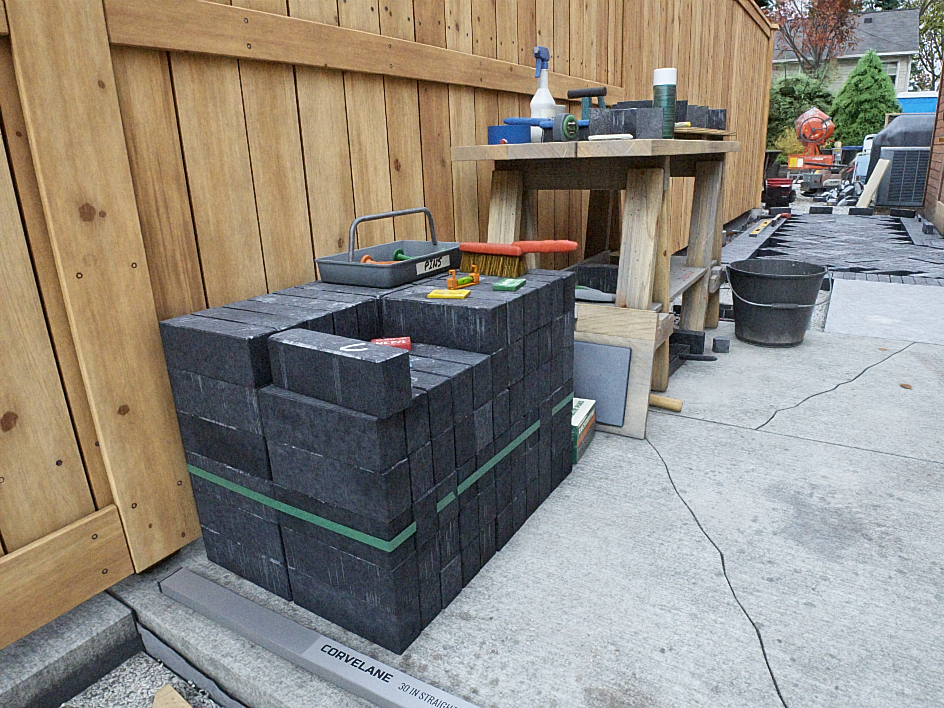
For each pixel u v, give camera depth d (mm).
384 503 833
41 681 907
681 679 854
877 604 972
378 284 1194
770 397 1814
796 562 1088
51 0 820
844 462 1425
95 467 988
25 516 901
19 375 872
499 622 980
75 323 916
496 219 1787
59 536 934
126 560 1037
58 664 927
